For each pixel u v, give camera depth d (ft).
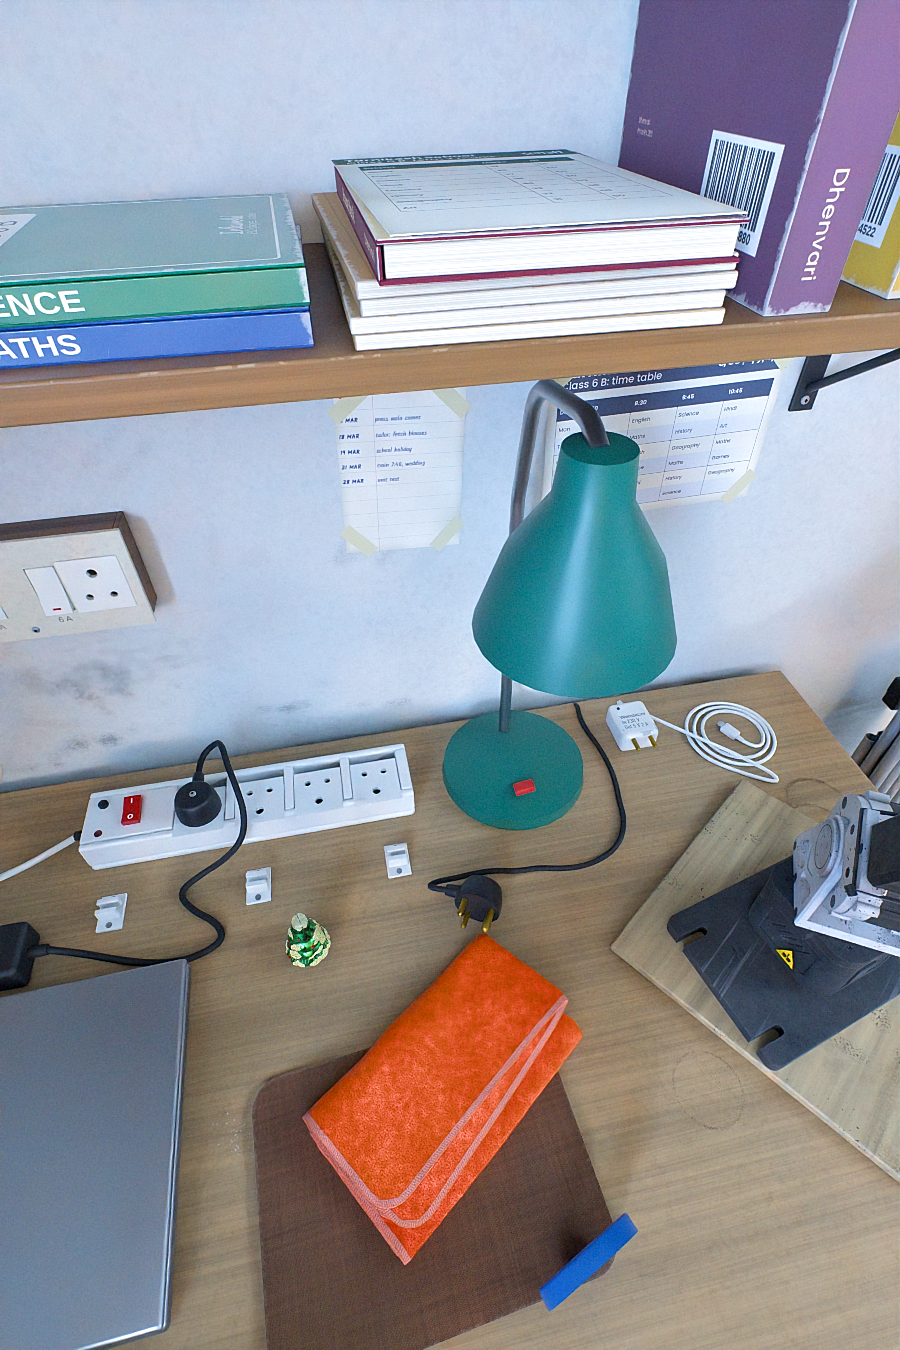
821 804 2.217
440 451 1.822
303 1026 1.740
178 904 1.987
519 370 0.992
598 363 1.009
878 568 2.492
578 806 2.222
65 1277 1.339
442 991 1.734
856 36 0.817
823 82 0.856
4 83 1.185
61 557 1.696
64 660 2.051
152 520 1.798
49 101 1.212
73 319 0.876
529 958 1.860
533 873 2.048
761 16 0.945
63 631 1.846
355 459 1.790
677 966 1.810
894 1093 1.590
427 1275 1.378
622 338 0.990
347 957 1.868
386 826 2.174
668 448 1.958
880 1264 1.394
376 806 2.125
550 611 1.244
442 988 1.741
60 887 2.031
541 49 1.297
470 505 1.961
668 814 2.196
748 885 1.943
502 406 1.774
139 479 1.715
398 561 2.045
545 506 1.252
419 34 1.248
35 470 1.649
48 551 1.678
